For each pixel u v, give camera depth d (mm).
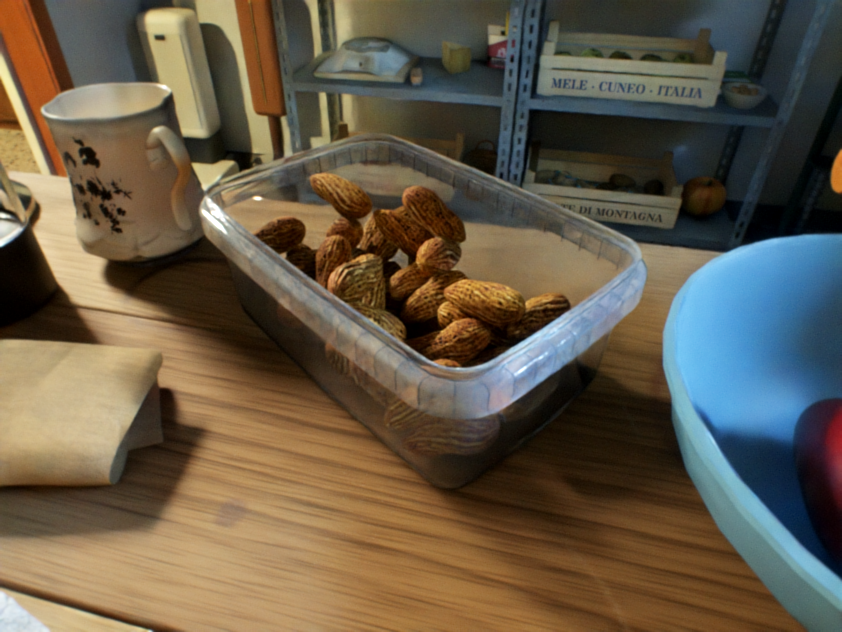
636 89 1663
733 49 1856
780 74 1867
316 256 296
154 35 2064
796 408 264
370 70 1835
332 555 214
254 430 261
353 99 2255
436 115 2217
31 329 317
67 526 223
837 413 215
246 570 210
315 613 198
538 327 265
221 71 2312
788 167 2031
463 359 260
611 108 1675
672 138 2065
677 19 1843
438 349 259
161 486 238
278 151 2306
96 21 2018
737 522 163
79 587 204
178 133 346
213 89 2275
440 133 2256
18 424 233
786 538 142
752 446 248
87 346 269
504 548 216
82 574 208
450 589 204
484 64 1998
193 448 253
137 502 232
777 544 143
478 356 267
